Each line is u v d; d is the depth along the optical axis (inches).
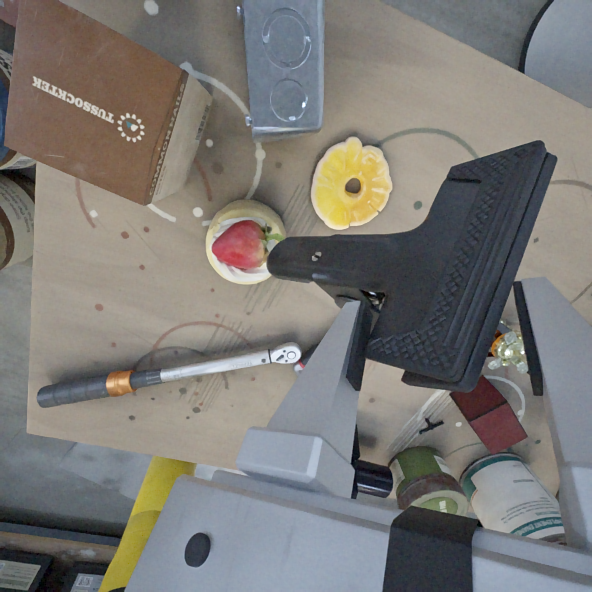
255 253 10.59
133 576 2.93
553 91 11.51
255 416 17.01
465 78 11.17
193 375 14.56
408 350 3.81
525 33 34.86
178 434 17.20
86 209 12.18
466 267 3.86
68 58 6.83
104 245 12.78
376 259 5.22
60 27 6.61
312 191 12.15
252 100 7.62
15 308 44.32
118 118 7.35
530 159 4.06
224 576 2.56
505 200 4.00
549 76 33.03
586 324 2.94
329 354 4.15
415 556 2.05
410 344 3.82
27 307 44.36
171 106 7.34
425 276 4.33
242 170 11.95
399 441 18.48
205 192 12.19
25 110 7.17
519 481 17.71
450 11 33.65
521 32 34.80
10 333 45.84
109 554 60.45
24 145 7.46
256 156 11.77
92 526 64.64
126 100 7.21
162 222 12.55
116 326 14.30
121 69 6.97
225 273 11.59
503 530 16.64
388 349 4.02
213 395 16.25
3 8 26.12
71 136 7.43
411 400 17.23
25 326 45.53
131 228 12.58
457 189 4.83
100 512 63.03
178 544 2.93
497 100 11.52
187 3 9.88
